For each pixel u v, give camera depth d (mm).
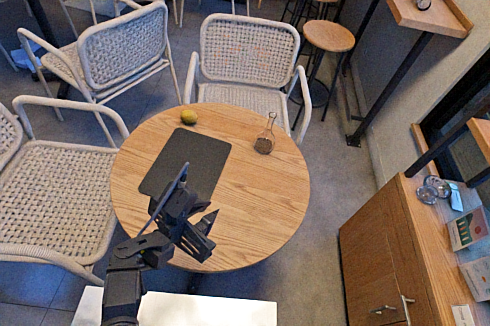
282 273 1410
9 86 1878
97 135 1747
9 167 1048
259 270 1401
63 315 1166
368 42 2381
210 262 670
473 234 843
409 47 1752
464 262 882
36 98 991
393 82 1620
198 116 957
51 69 1402
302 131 1262
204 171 820
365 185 1839
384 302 1025
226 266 670
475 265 818
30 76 1963
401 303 935
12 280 1212
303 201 815
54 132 1710
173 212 420
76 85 1360
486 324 776
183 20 2739
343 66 2536
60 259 749
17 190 1016
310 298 1359
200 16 2837
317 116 2183
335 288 1406
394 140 1744
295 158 910
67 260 778
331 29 1698
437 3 1414
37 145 1131
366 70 2327
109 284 329
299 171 880
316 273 1437
